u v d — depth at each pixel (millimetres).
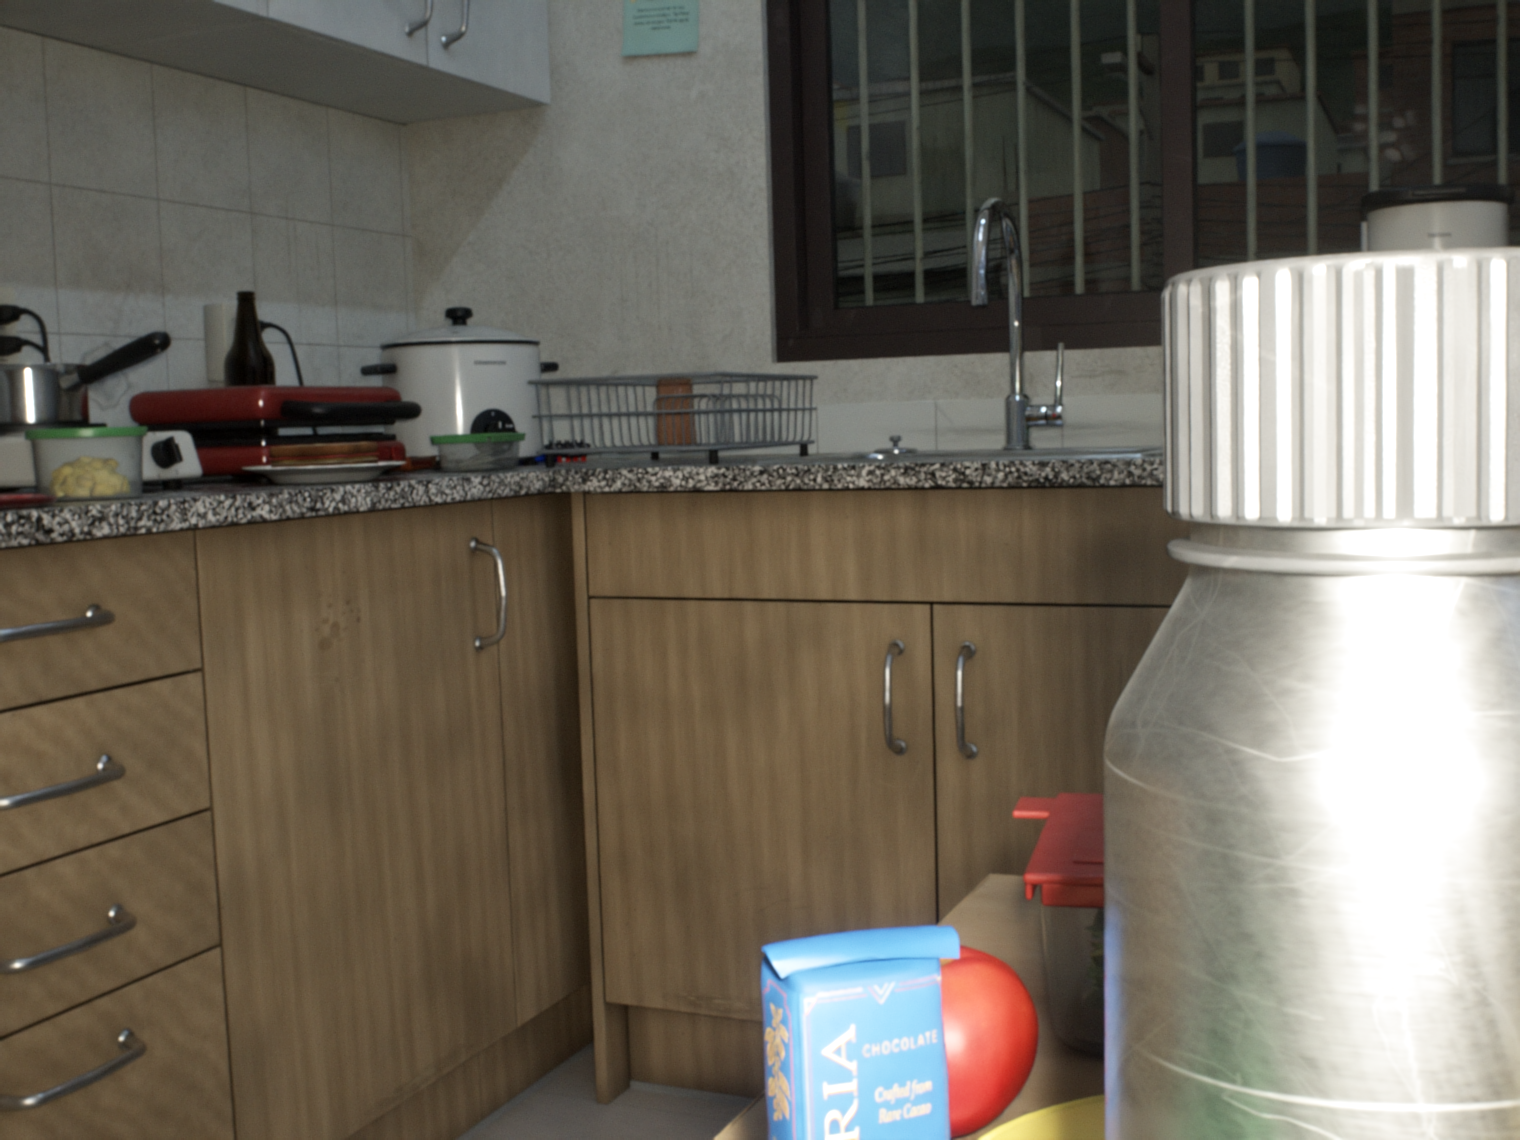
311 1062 1816
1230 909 184
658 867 2249
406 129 2916
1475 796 171
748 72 2651
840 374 2638
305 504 1741
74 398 1807
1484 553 179
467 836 2099
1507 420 176
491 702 2148
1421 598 180
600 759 2269
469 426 2444
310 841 1814
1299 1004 179
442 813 2047
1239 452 188
